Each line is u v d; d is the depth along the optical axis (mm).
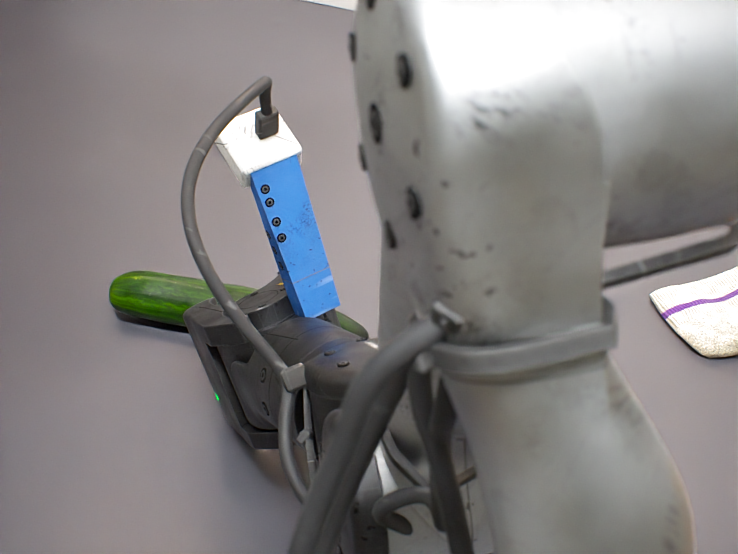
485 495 223
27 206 873
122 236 842
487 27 174
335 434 217
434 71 172
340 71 1056
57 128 968
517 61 173
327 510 230
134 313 744
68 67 1059
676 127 183
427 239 187
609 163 183
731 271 791
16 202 877
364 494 364
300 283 562
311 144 950
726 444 676
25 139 953
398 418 349
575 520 204
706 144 186
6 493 641
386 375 205
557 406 199
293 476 450
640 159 184
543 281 190
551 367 197
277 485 648
